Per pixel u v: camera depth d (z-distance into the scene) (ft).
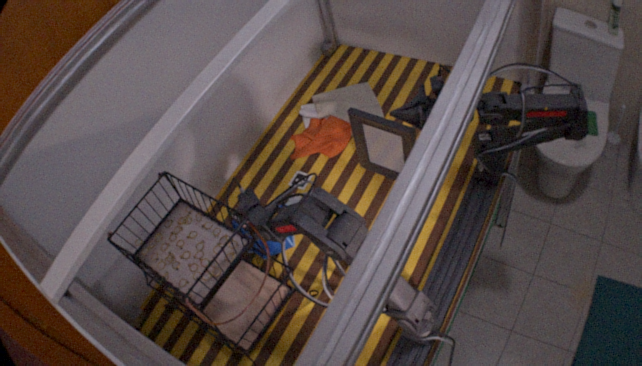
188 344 3.900
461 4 4.572
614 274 6.197
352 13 5.443
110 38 2.987
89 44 2.837
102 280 3.694
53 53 3.139
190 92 2.082
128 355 1.407
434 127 1.736
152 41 3.507
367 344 3.622
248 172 4.968
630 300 5.765
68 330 4.057
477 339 6.212
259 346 3.782
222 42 4.254
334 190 4.604
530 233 7.007
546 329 6.027
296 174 4.819
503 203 6.650
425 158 1.695
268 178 4.863
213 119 4.481
